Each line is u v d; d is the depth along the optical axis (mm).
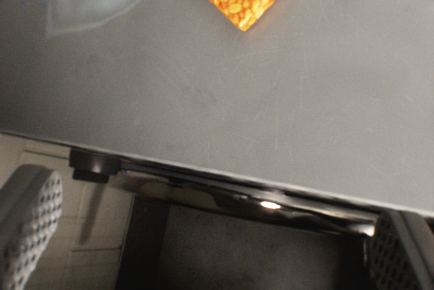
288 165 373
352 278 1285
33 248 130
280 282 1359
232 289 1411
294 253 1354
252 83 394
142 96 435
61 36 482
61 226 1116
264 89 390
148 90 433
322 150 365
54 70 480
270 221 622
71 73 471
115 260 1317
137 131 432
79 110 461
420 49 346
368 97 356
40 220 135
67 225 1132
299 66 380
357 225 657
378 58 357
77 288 1198
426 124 338
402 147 342
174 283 1487
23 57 499
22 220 122
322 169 363
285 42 388
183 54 424
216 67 409
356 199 351
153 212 1445
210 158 400
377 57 358
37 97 484
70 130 462
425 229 135
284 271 1358
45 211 138
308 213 619
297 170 370
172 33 431
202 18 421
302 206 616
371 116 354
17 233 120
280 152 377
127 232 1346
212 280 1439
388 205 342
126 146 435
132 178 659
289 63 384
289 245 1362
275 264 1371
